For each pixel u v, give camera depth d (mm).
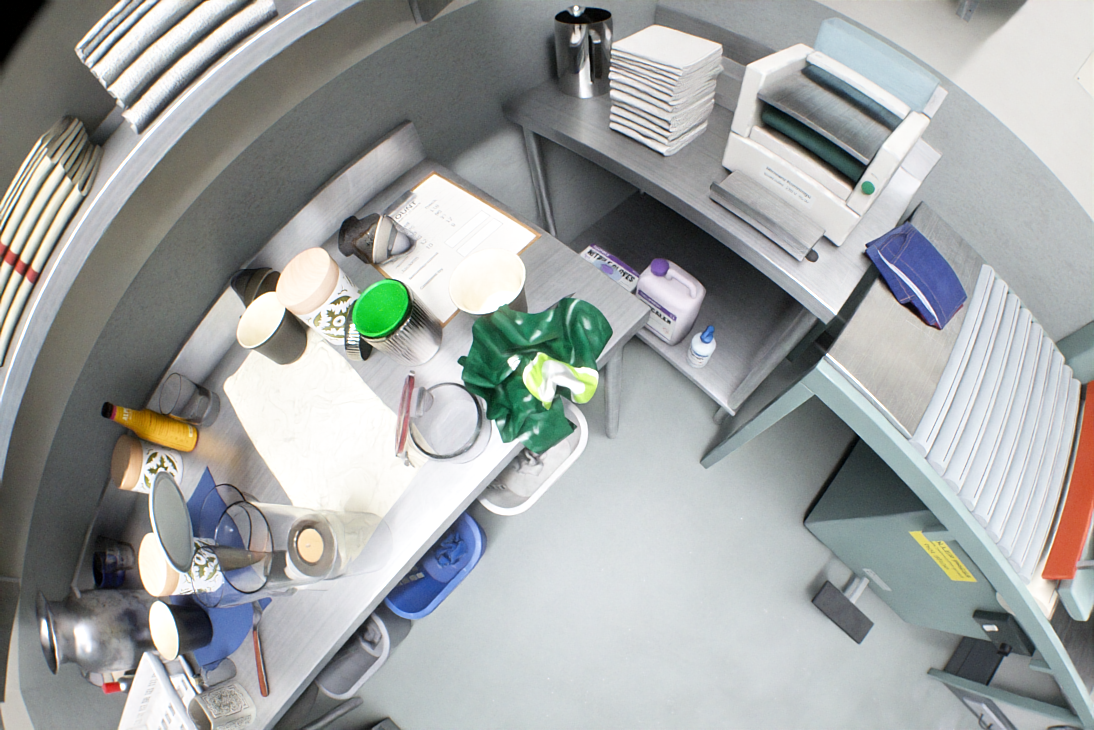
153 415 459
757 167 613
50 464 301
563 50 633
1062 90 253
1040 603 460
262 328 552
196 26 106
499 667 1276
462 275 528
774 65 452
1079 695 395
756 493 1408
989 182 560
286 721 1015
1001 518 497
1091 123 243
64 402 308
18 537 222
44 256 110
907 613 1100
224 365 609
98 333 337
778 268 630
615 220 1458
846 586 1316
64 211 111
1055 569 416
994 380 555
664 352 1323
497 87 711
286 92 393
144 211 315
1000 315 593
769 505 1397
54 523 329
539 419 561
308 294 474
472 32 550
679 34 534
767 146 569
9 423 105
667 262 1101
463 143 777
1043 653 477
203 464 561
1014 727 862
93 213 130
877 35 490
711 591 1331
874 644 1254
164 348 490
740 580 1337
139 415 428
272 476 555
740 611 1311
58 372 277
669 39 527
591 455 1450
